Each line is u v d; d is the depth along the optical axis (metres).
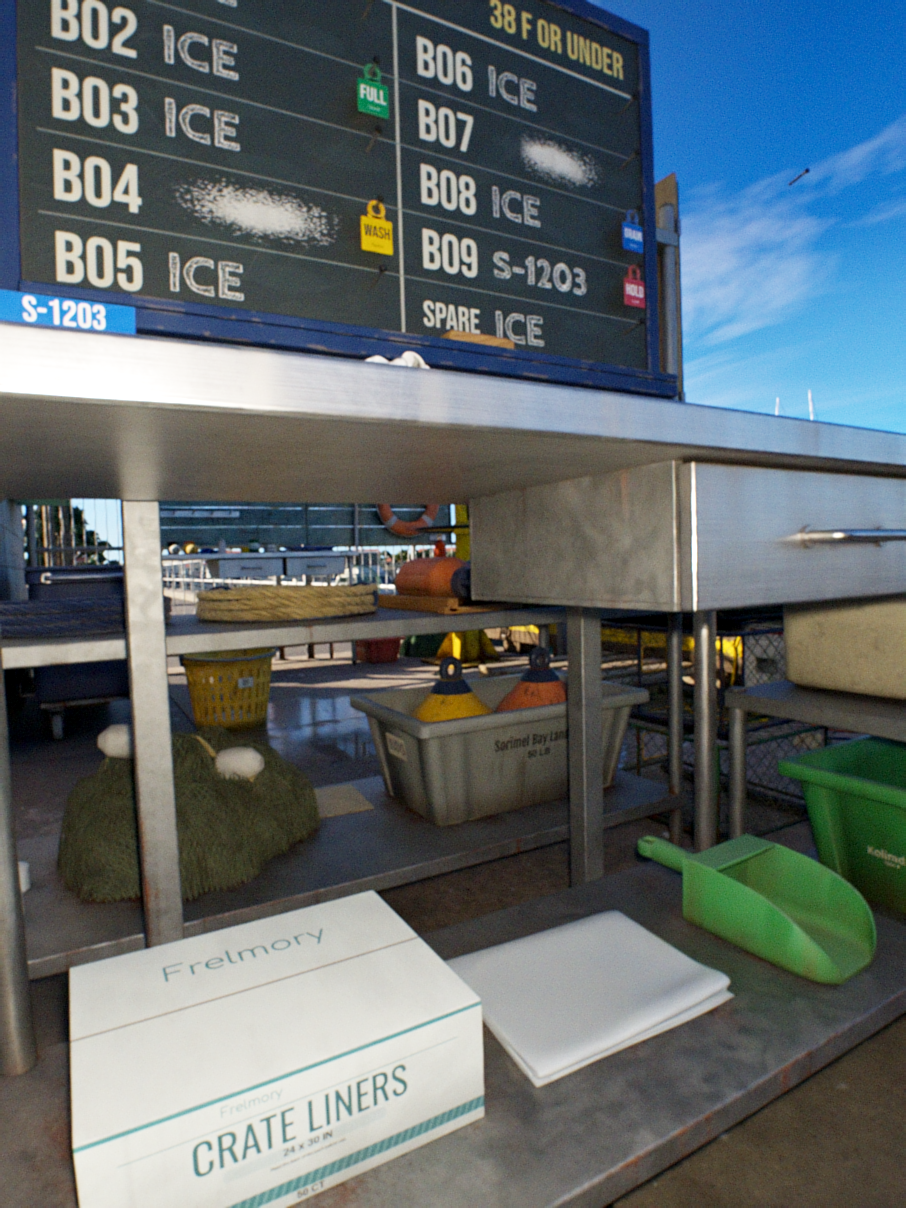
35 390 0.327
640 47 1.194
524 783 1.541
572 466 0.630
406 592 1.597
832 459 0.639
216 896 1.168
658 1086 0.668
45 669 3.012
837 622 1.206
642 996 0.785
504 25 1.062
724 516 0.607
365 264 0.964
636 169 1.205
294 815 1.389
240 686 3.184
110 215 0.804
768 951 0.855
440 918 1.466
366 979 0.668
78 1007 0.628
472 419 0.446
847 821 1.236
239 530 5.436
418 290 1.005
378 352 0.898
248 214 0.882
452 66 1.020
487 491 0.830
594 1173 0.571
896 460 0.691
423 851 1.337
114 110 0.801
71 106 0.778
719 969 0.861
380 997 0.639
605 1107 0.644
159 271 0.833
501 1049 0.731
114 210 0.806
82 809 1.237
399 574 1.624
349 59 0.941
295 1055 0.562
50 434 0.411
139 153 0.816
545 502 0.769
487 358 0.980
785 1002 0.788
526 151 1.089
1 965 0.690
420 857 1.309
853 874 1.252
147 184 0.822
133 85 0.809
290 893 1.175
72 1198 0.553
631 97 1.195
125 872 1.163
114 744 1.263
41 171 0.767
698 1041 0.730
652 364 1.227
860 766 1.414
